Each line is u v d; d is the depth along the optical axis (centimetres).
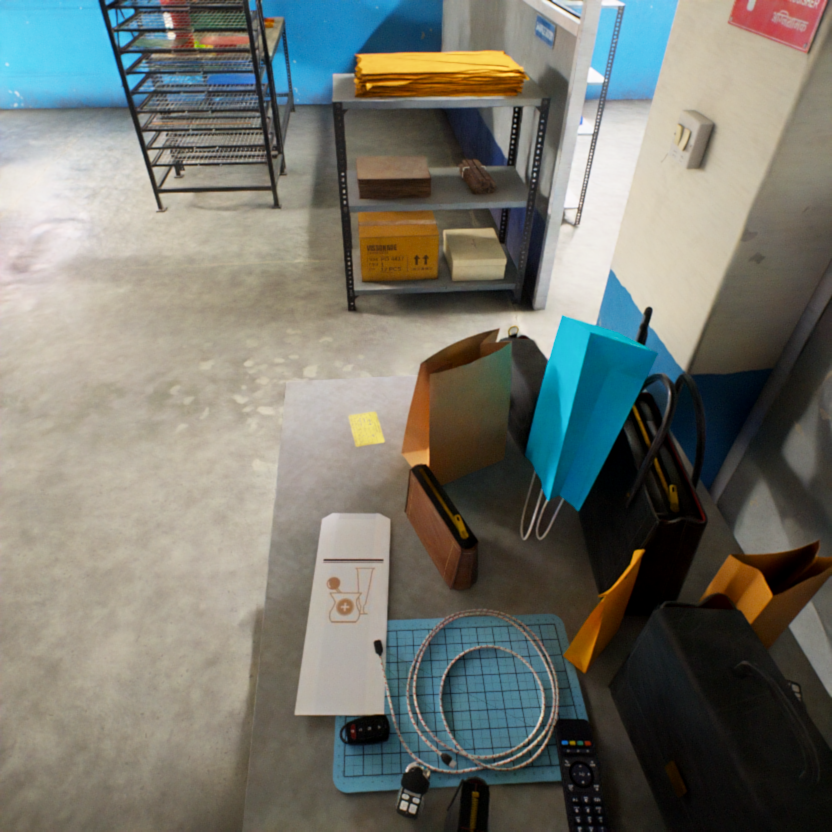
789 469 129.8
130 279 331.9
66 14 521.1
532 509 112.8
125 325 298.3
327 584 100.1
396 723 83.5
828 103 94.7
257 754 80.9
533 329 299.7
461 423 109.0
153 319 302.6
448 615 96.4
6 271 336.9
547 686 87.9
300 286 328.4
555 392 99.5
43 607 183.8
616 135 527.2
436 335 294.9
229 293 322.1
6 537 202.9
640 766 80.4
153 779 149.3
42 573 192.7
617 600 83.0
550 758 80.7
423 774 78.0
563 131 254.6
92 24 527.8
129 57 547.1
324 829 74.7
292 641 92.9
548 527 102.8
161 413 250.2
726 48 110.3
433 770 79.5
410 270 307.1
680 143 120.7
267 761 80.3
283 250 359.5
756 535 142.4
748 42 104.2
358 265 322.1
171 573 193.2
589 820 73.8
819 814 55.5
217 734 157.3
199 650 174.2
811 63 90.9
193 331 295.1
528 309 313.5
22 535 203.6
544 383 107.8
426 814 76.0
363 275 306.3
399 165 286.8
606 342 86.3
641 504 85.5
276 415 250.1
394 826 75.0
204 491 218.9
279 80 571.7
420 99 246.5
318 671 89.0
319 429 128.4
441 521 96.0
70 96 563.5
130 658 172.2
